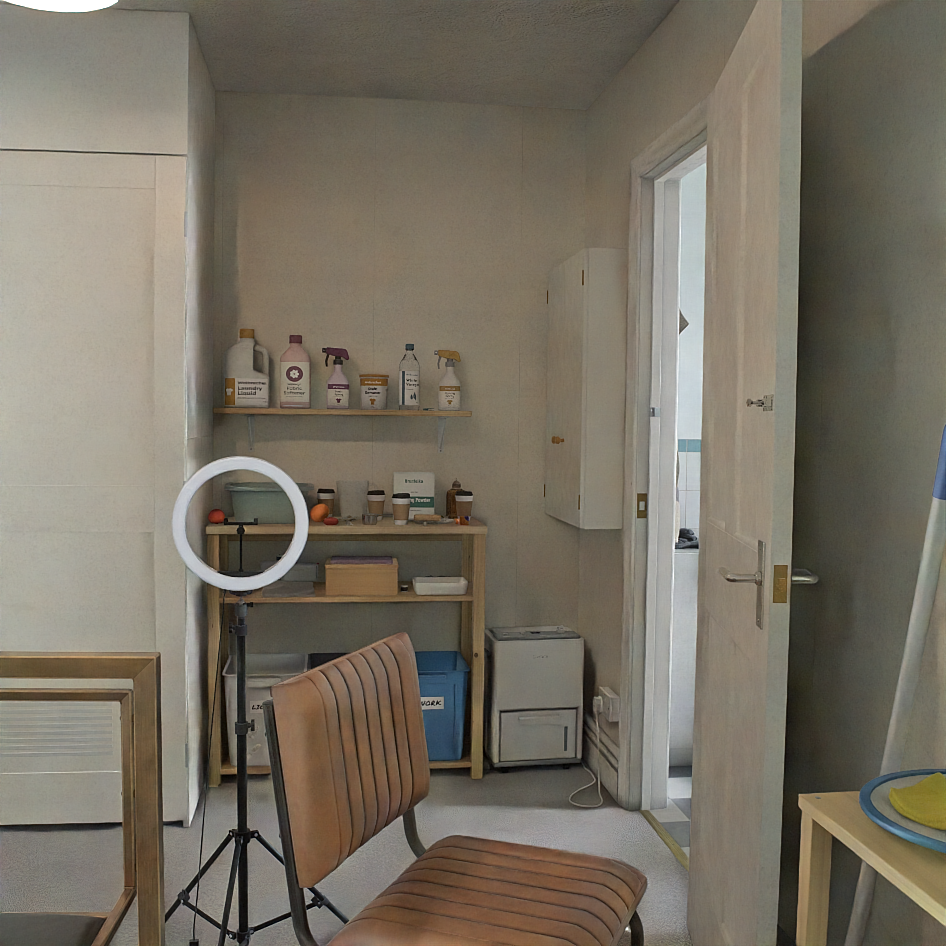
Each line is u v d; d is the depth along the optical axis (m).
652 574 3.342
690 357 4.102
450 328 3.964
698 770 2.454
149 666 1.790
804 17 2.148
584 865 1.836
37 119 3.001
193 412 3.284
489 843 1.929
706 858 2.371
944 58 1.651
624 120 3.480
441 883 1.762
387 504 3.964
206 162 3.555
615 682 3.560
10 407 3.036
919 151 1.728
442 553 4.004
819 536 2.089
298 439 3.905
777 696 1.730
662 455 3.339
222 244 3.829
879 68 1.853
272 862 2.947
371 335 3.923
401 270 3.926
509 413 4.012
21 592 3.068
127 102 3.034
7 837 3.070
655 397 3.314
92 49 3.012
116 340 3.069
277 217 3.852
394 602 3.987
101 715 3.119
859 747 1.919
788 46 1.677
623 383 3.463
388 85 3.729
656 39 3.136
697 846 2.450
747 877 1.843
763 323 1.803
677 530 3.787
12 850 2.977
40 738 3.094
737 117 2.072
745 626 1.923
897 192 1.798
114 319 3.065
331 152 3.867
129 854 1.804
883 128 1.842
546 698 3.726
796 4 1.673
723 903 2.104
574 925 1.613
